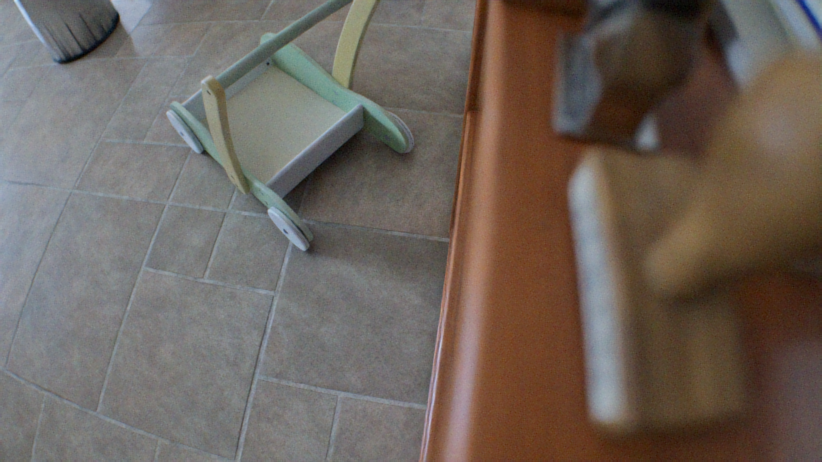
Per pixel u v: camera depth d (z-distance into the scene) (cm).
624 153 9.0
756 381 8.6
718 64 13.4
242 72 51.0
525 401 8.6
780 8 13.5
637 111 10.2
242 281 84.6
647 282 7.7
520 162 11.3
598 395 7.8
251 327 80.4
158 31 122.5
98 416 71.3
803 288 9.6
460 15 120.7
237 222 90.5
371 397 74.9
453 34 116.6
